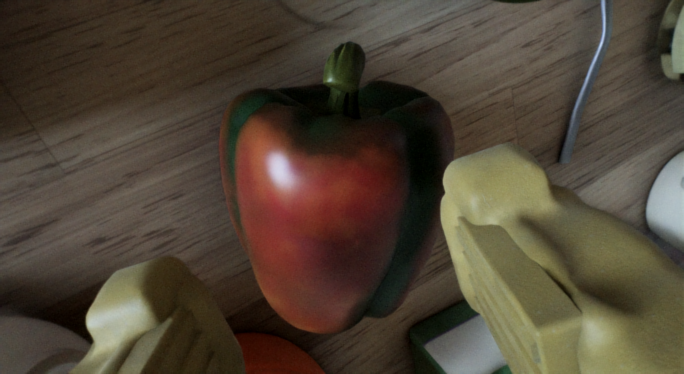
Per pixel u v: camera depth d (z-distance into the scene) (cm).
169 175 15.7
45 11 12.7
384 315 15.4
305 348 21.0
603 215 6.0
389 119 11.7
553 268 5.2
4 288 14.6
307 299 12.5
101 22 13.4
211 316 8.0
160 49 14.3
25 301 15.1
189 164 15.9
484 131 21.3
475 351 20.9
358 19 16.8
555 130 23.4
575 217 6.2
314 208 10.5
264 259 12.4
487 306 6.7
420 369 23.4
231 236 17.5
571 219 6.2
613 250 5.3
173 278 7.7
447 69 19.3
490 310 6.6
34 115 13.4
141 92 14.5
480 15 19.1
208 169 16.2
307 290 12.2
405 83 18.6
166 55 14.4
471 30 19.1
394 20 17.4
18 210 14.1
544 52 21.3
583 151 25.0
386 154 10.7
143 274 7.5
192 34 14.5
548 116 22.9
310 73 16.7
